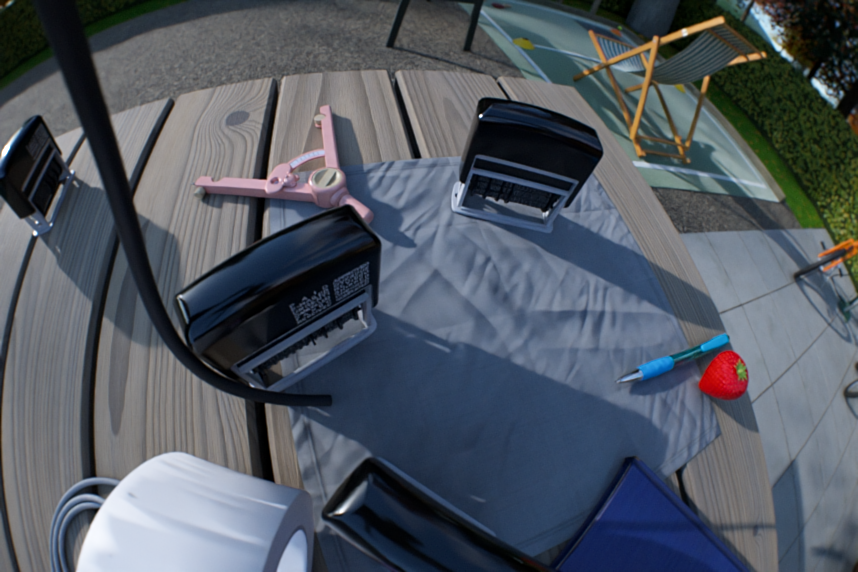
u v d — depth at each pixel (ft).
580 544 0.439
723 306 4.236
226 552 0.184
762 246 5.420
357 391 0.554
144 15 7.090
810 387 3.844
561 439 0.564
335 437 0.511
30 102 4.340
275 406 0.518
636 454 0.564
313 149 0.810
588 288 0.735
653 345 0.693
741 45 3.380
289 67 5.296
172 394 0.484
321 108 0.856
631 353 0.673
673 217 4.973
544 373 0.622
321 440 0.504
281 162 0.774
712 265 4.625
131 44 5.785
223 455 0.459
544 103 1.116
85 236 0.580
